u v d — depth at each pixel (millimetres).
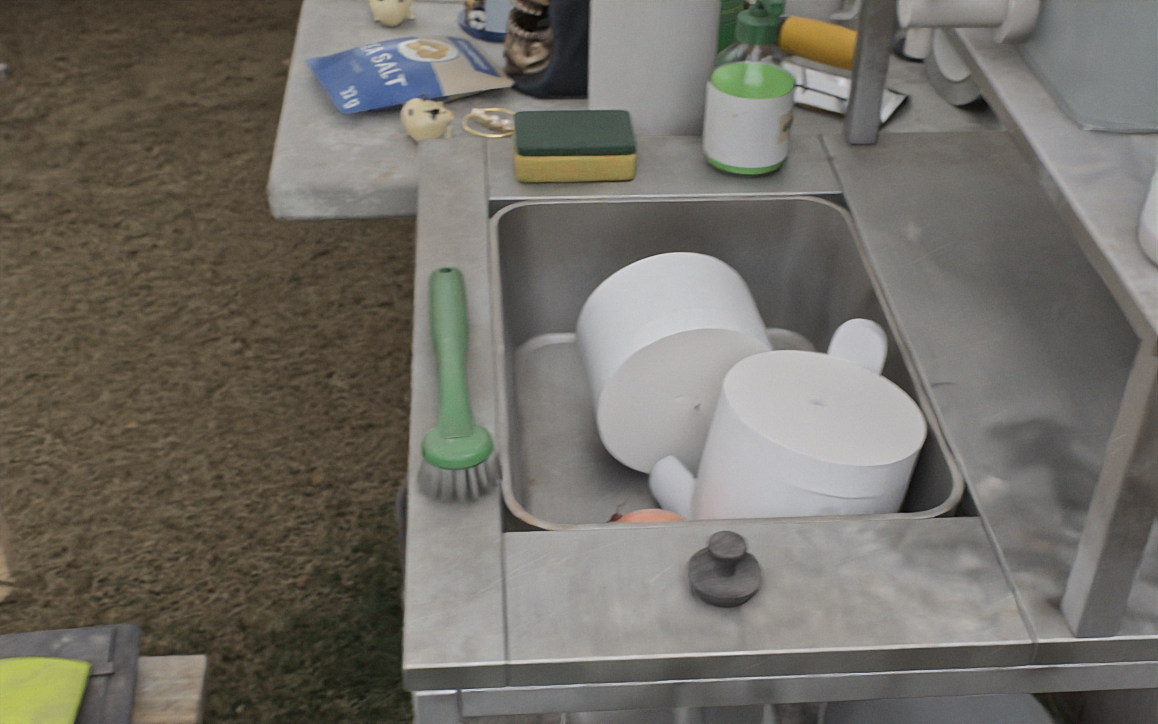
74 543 1973
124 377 2264
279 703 1753
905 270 1083
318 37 1524
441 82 1390
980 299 1055
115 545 1970
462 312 991
